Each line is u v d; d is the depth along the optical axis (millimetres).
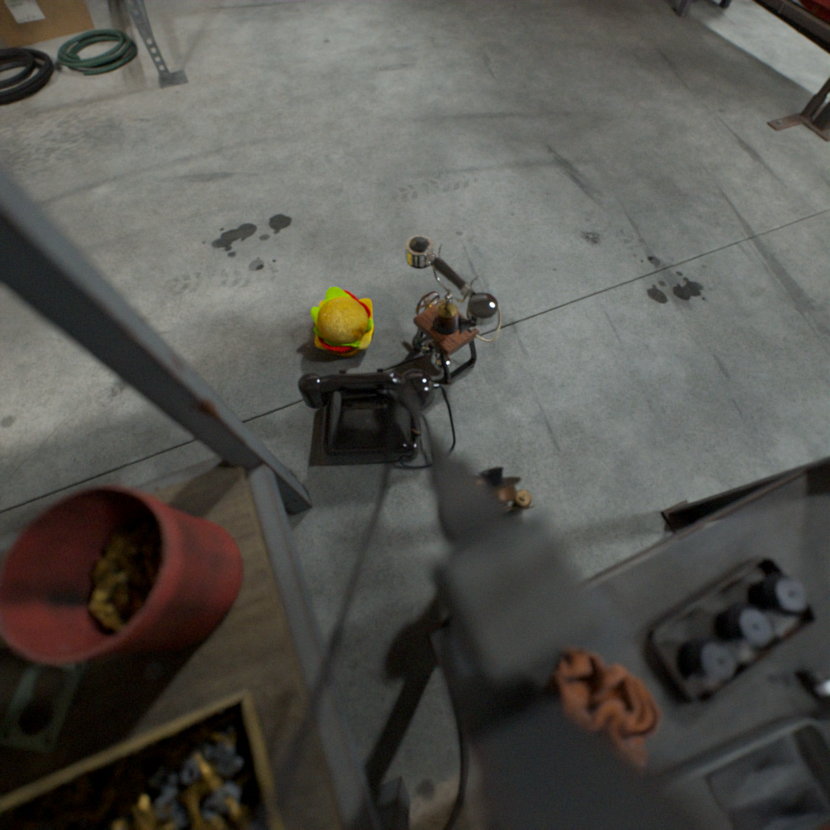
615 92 1479
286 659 470
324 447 830
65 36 1630
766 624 393
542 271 1114
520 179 1271
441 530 202
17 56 1496
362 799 432
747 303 1075
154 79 1494
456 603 169
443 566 175
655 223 1196
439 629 696
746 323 1048
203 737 405
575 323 1042
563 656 411
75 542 419
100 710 447
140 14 1317
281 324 1033
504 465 884
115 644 338
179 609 390
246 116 1398
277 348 1003
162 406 400
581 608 167
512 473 876
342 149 1325
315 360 989
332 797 426
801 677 412
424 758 672
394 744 679
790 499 489
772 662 418
